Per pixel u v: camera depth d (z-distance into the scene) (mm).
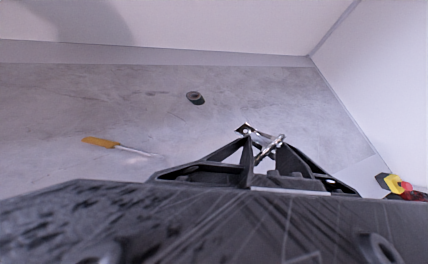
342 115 567
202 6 349
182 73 424
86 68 343
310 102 544
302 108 513
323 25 518
